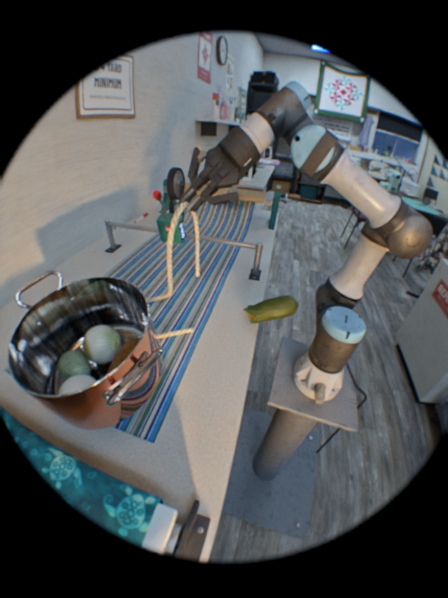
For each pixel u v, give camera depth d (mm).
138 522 209
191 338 554
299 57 3618
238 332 581
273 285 2297
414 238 318
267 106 366
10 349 311
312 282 2387
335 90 3809
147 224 1116
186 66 1308
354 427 475
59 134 647
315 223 3889
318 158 296
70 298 439
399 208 312
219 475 334
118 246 904
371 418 1256
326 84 3786
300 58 3626
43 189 654
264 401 1331
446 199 4433
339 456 1091
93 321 504
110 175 950
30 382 336
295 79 3902
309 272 2547
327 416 496
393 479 971
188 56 1286
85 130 750
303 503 914
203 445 369
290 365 604
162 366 486
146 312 452
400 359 1619
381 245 426
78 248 866
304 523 845
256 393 1369
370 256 450
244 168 404
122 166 1012
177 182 693
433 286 1340
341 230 3727
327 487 975
